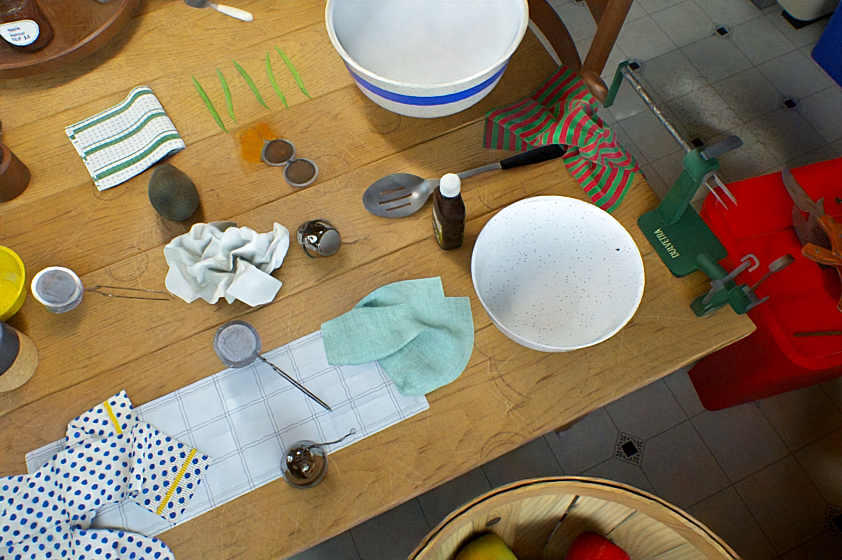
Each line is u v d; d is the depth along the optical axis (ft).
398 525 4.594
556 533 2.849
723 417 4.857
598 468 4.723
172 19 3.409
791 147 5.913
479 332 2.587
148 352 2.596
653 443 4.790
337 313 2.642
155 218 2.869
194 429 2.447
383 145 3.007
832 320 3.668
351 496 2.326
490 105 3.092
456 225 2.559
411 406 2.461
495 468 4.746
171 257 2.740
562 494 2.393
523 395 2.469
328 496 2.328
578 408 2.440
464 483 4.706
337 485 2.344
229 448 2.408
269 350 2.580
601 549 2.447
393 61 3.205
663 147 5.956
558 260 2.678
